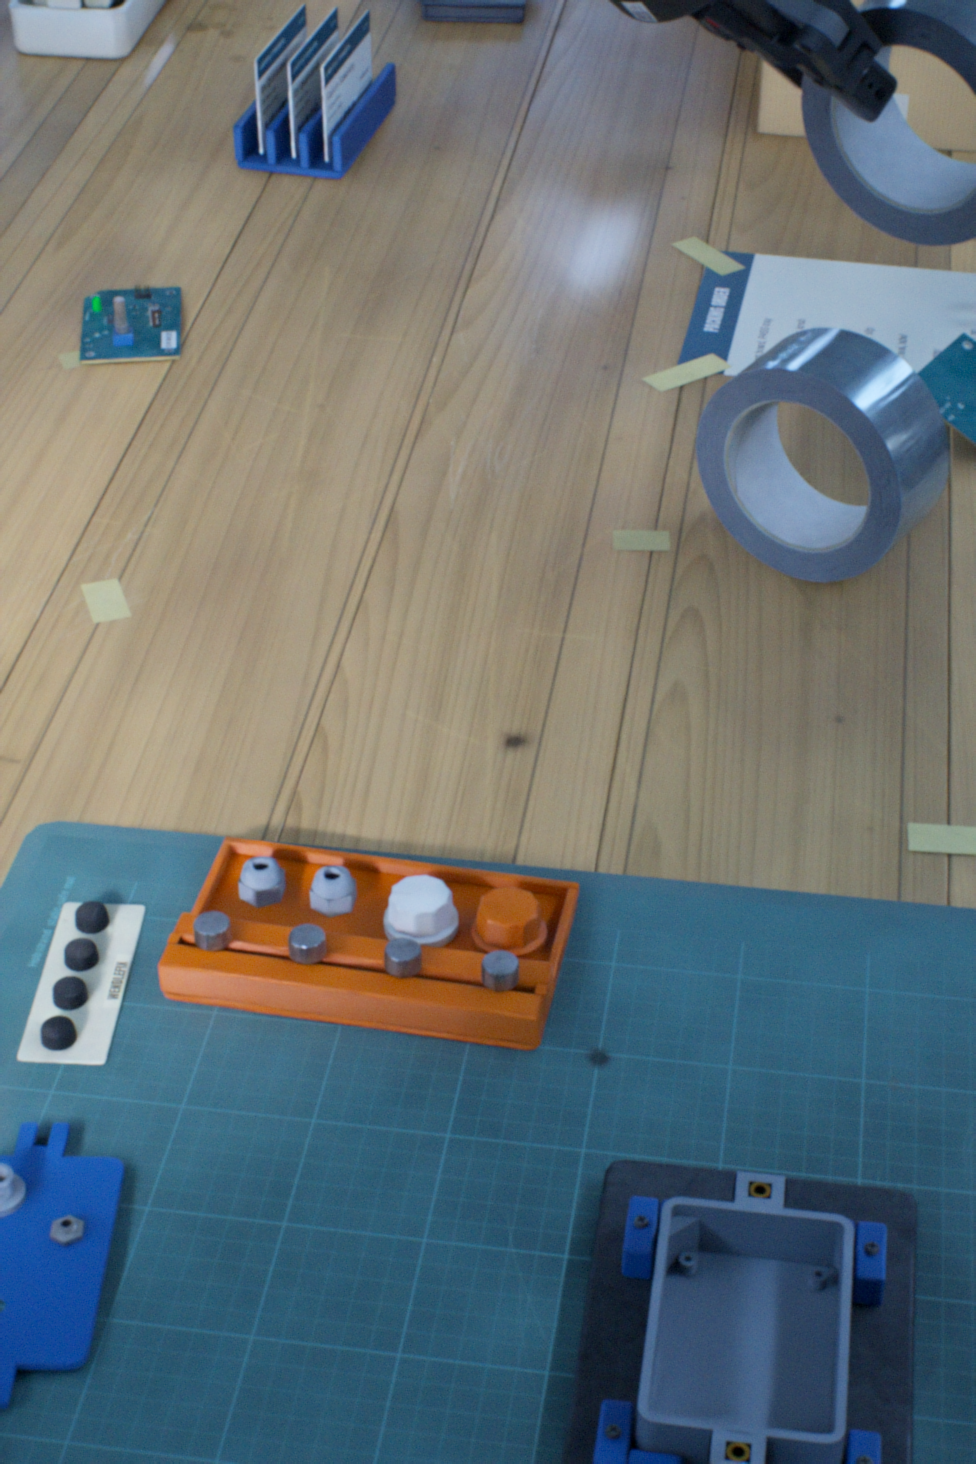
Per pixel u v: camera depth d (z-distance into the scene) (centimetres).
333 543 120.9
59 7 168.0
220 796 105.0
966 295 141.6
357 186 153.7
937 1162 87.9
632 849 102.1
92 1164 87.1
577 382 133.7
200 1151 88.4
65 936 97.4
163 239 147.8
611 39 172.9
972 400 127.4
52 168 155.9
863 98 104.9
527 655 113.3
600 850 102.1
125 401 132.2
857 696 110.7
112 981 95.3
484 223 149.5
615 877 100.4
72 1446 78.2
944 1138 88.8
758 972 95.8
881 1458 76.7
